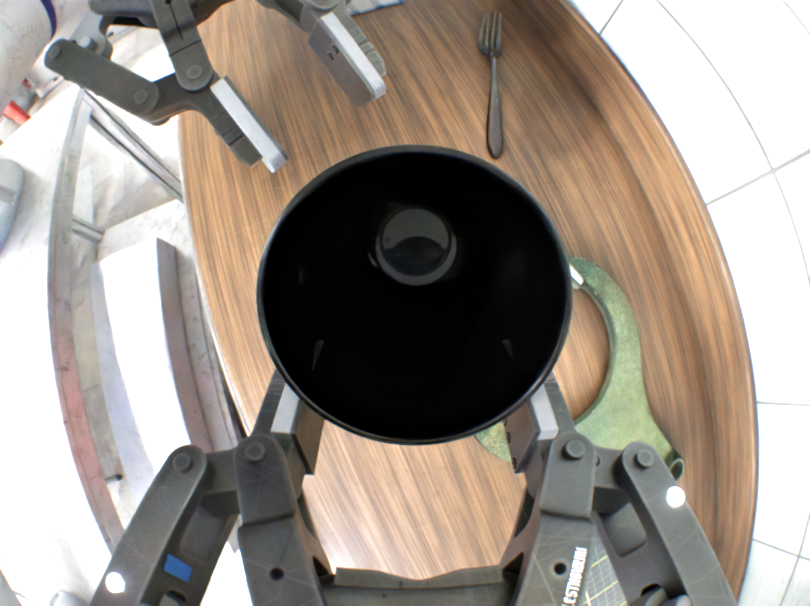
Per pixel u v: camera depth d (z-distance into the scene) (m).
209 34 0.272
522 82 0.283
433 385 0.110
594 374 0.246
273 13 0.280
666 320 0.258
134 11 0.062
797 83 0.078
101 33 0.062
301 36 0.276
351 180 0.085
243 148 0.099
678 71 0.181
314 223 0.096
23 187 0.300
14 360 0.266
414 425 0.092
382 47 0.278
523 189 0.065
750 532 0.173
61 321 0.311
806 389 0.134
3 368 0.260
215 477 0.067
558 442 0.070
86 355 0.903
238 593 0.823
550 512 0.055
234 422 0.812
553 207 0.264
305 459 0.082
